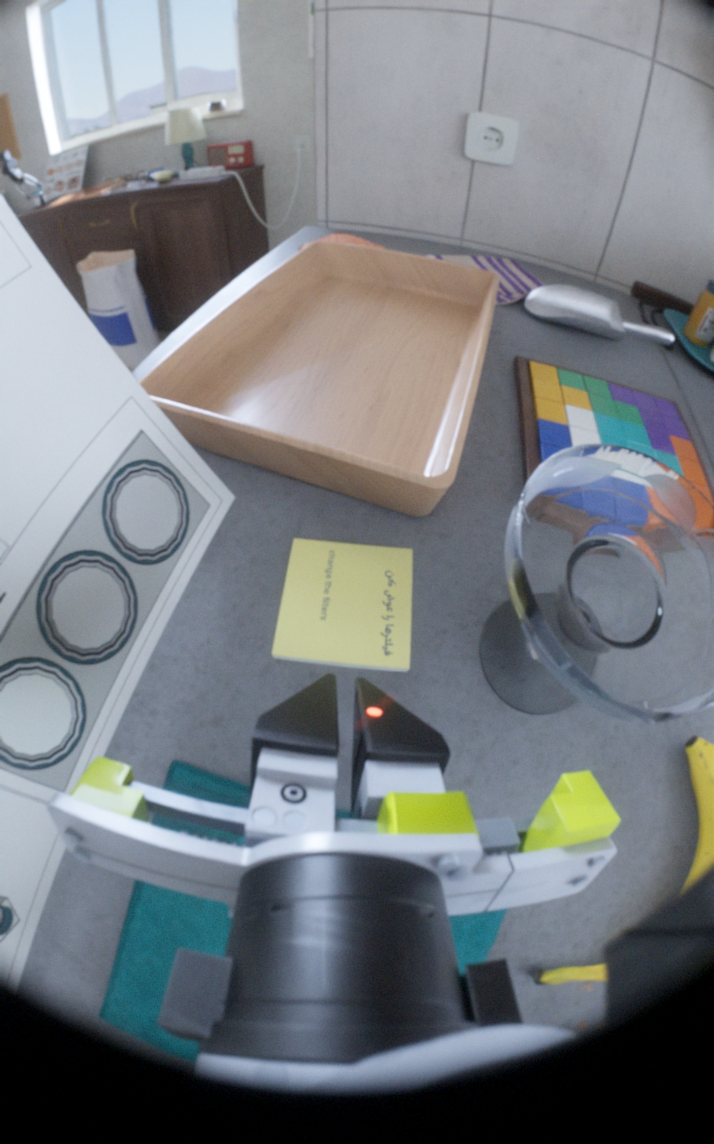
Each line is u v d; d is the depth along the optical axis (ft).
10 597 0.443
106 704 0.544
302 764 0.328
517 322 1.496
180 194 4.703
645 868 0.408
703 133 1.040
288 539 0.864
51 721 0.456
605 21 0.837
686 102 0.967
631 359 1.396
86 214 5.174
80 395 0.566
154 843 0.227
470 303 1.526
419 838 0.239
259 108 4.496
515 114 1.411
